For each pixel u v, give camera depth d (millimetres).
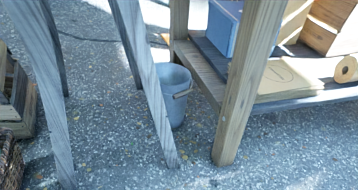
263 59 559
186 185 785
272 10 475
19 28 402
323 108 1209
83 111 963
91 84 1092
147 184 770
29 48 419
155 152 867
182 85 815
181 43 972
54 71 454
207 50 911
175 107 879
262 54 547
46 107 500
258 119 1077
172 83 952
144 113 1003
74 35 1383
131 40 460
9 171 626
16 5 387
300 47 1056
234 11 862
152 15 1762
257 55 544
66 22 1464
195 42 956
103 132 899
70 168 656
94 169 782
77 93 1036
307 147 991
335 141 1042
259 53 542
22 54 1165
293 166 908
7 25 1287
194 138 943
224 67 838
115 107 1005
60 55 885
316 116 1152
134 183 766
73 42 1330
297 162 925
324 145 1014
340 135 1076
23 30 404
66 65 1171
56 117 526
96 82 1108
